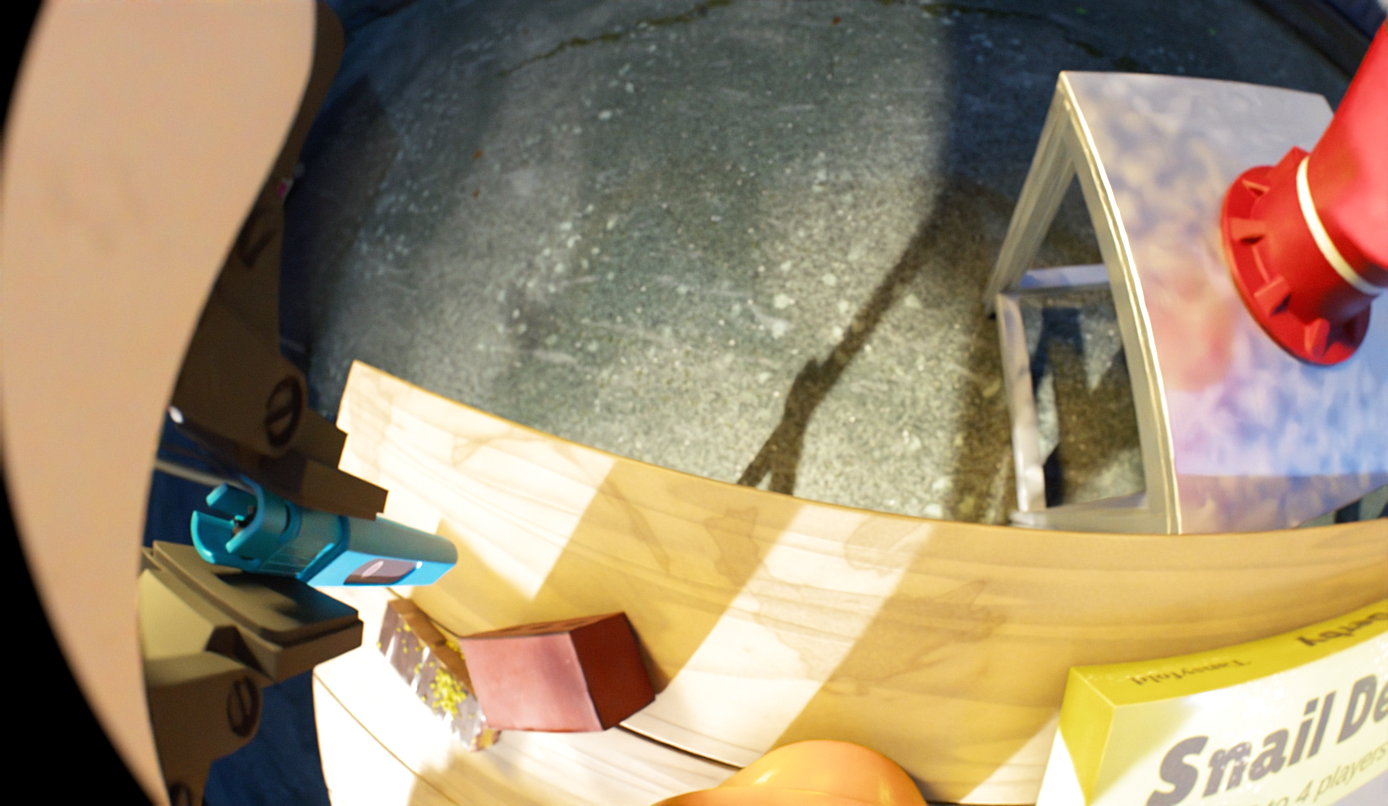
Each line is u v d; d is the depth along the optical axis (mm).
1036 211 629
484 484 252
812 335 1046
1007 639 188
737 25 1474
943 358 988
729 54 1419
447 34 1940
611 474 245
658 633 210
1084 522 475
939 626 196
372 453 271
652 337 1099
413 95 1767
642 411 1037
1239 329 327
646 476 242
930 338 1007
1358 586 145
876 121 1233
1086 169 436
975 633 192
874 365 1004
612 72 1486
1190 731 108
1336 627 125
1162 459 322
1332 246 247
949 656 190
